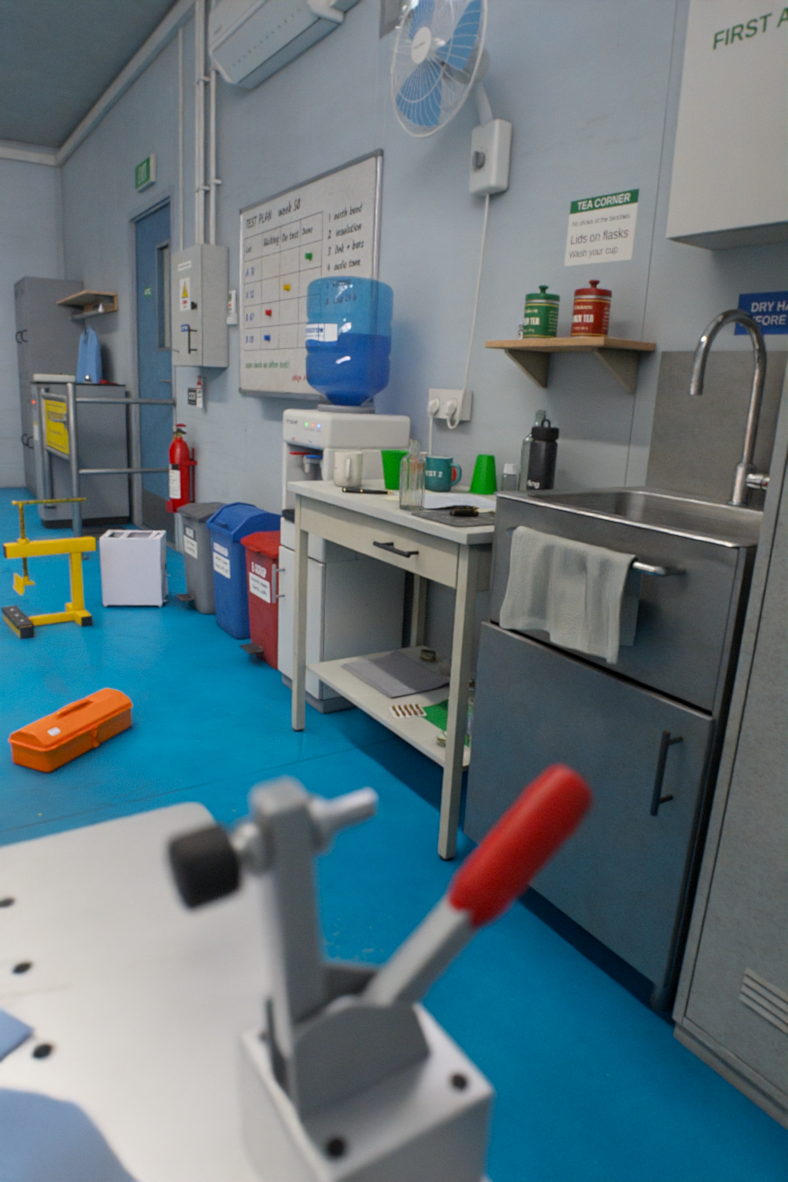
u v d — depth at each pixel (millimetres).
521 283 2005
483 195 2064
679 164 1409
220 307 3659
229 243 3603
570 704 1357
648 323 1686
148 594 3506
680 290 1608
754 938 1102
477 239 2132
